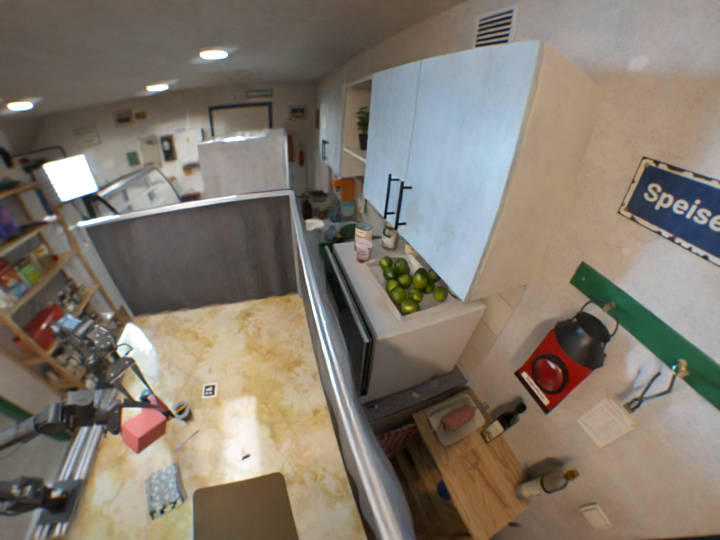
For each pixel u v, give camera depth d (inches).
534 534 23.66
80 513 15.83
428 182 25.88
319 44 54.70
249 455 28.73
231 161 69.77
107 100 85.35
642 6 9.01
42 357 33.04
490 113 15.82
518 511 22.44
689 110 8.82
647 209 13.07
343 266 37.17
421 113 24.36
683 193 10.33
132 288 42.69
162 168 129.13
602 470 16.50
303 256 26.04
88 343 19.79
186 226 41.24
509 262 22.36
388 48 48.39
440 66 19.48
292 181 172.99
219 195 74.50
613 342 16.99
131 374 34.52
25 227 35.27
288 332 49.93
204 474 25.13
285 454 30.09
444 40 31.37
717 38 6.21
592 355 16.57
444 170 22.86
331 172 119.44
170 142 121.32
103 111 92.65
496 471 27.52
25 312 35.09
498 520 21.89
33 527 22.50
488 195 18.08
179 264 44.45
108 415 18.00
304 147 161.69
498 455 29.53
